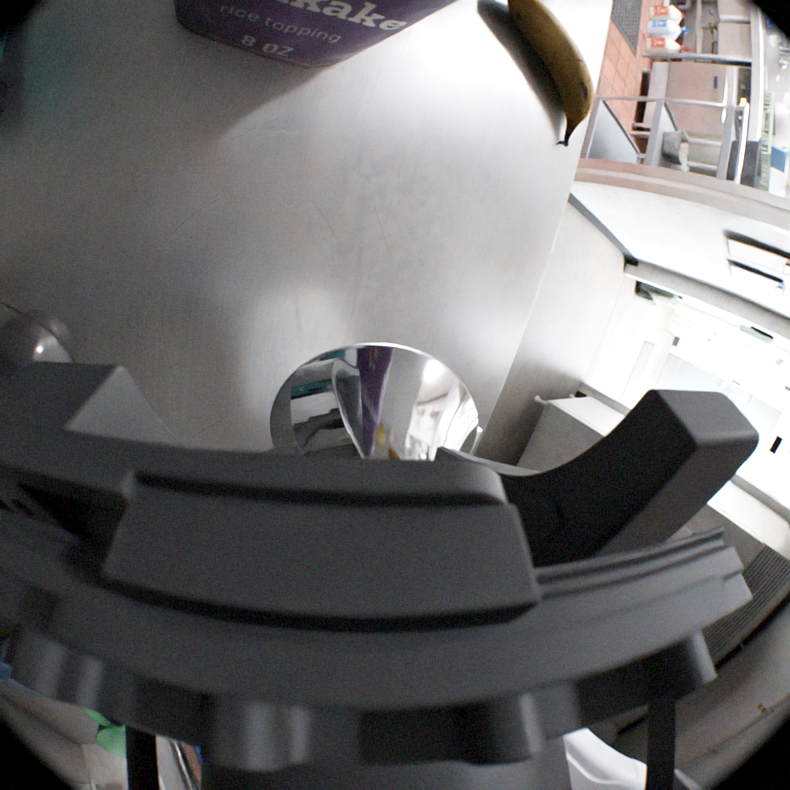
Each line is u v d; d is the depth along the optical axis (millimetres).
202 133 144
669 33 1273
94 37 82
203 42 116
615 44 1311
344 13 98
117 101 110
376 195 217
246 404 234
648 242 1703
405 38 168
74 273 137
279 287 211
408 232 243
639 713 1791
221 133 149
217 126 146
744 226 834
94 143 114
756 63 823
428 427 172
